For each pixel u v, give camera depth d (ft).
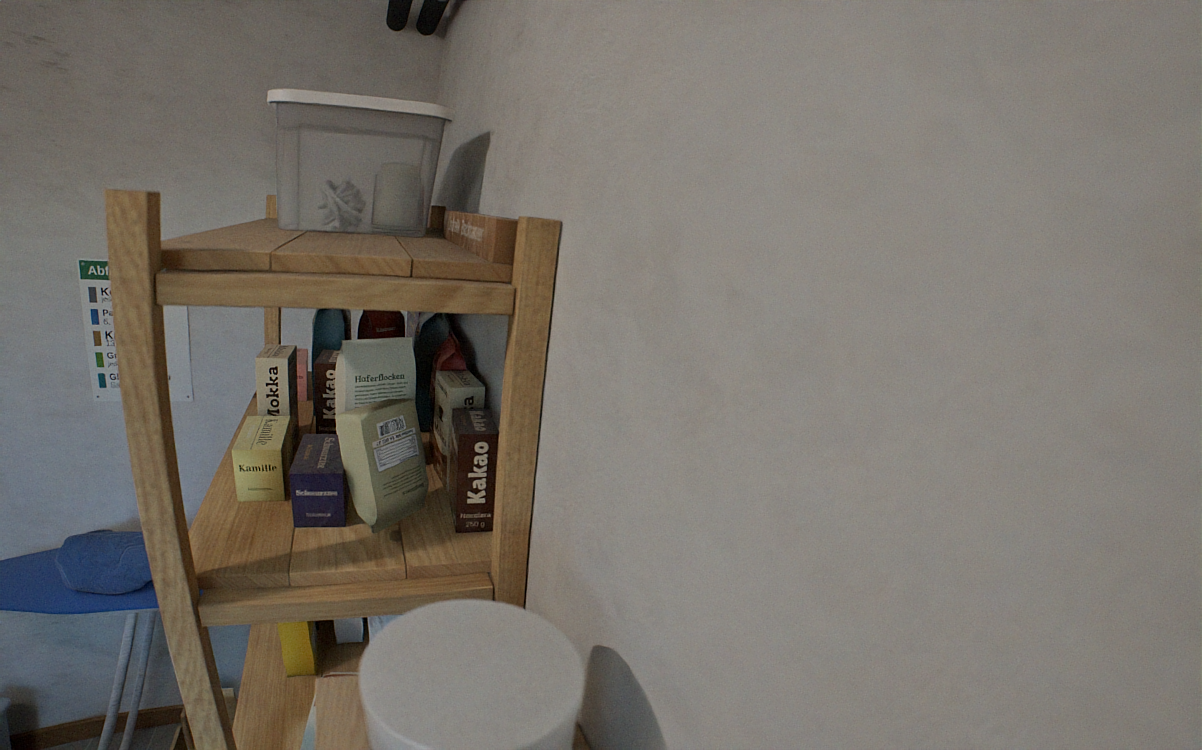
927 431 0.625
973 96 0.545
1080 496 0.455
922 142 0.616
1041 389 0.496
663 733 1.173
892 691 0.644
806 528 0.809
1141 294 0.407
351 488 2.187
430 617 1.234
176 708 5.814
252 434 2.303
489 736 0.942
